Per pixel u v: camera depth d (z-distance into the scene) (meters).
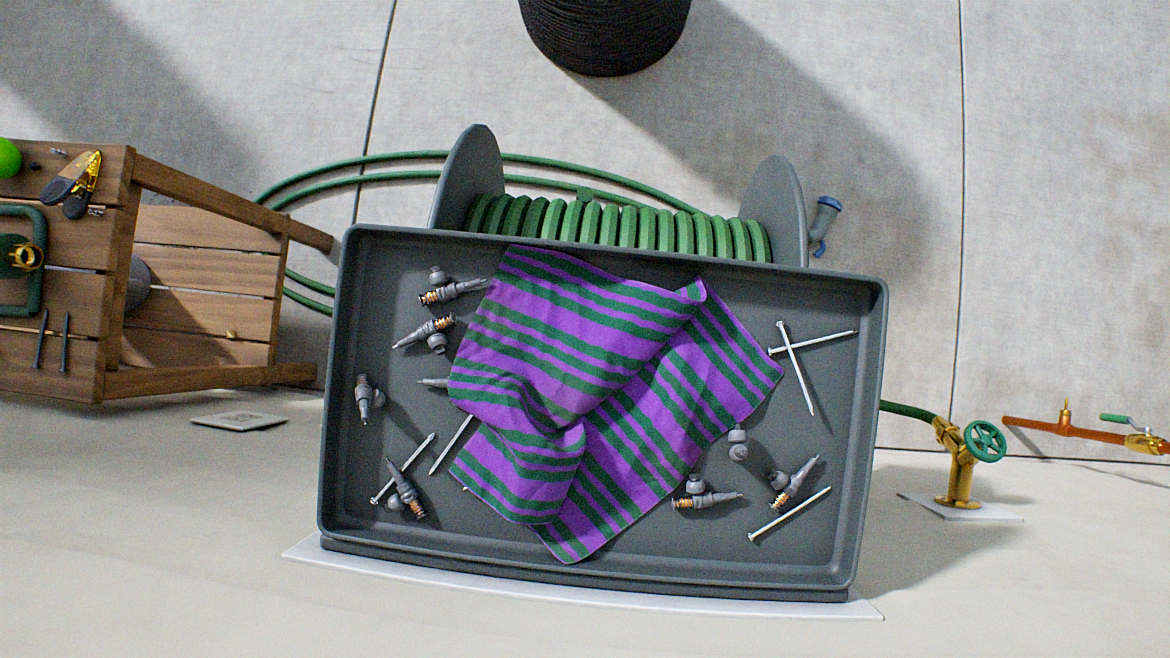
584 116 1.407
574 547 0.414
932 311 1.390
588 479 0.419
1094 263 1.395
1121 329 1.389
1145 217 1.400
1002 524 0.655
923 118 1.408
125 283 0.750
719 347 0.424
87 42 1.418
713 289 0.429
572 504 0.420
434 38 1.414
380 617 0.319
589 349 0.411
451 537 0.421
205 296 1.150
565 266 0.426
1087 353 1.386
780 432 0.425
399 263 0.429
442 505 0.423
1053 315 1.390
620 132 1.405
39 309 0.683
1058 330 1.389
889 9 1.419
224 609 0.293
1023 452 1.377
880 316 0.408
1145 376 1.384
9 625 0.246
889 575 0.479
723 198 1.399
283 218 1.150
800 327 0.428
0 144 0.659
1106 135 1.408
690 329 0.423
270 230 1.127
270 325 1.148
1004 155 1.405
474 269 0.429
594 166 1.402
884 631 0.365
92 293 0.689
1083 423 1.380
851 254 1.395
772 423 0.425
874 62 1.413
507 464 0.403
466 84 1.410
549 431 0.416
